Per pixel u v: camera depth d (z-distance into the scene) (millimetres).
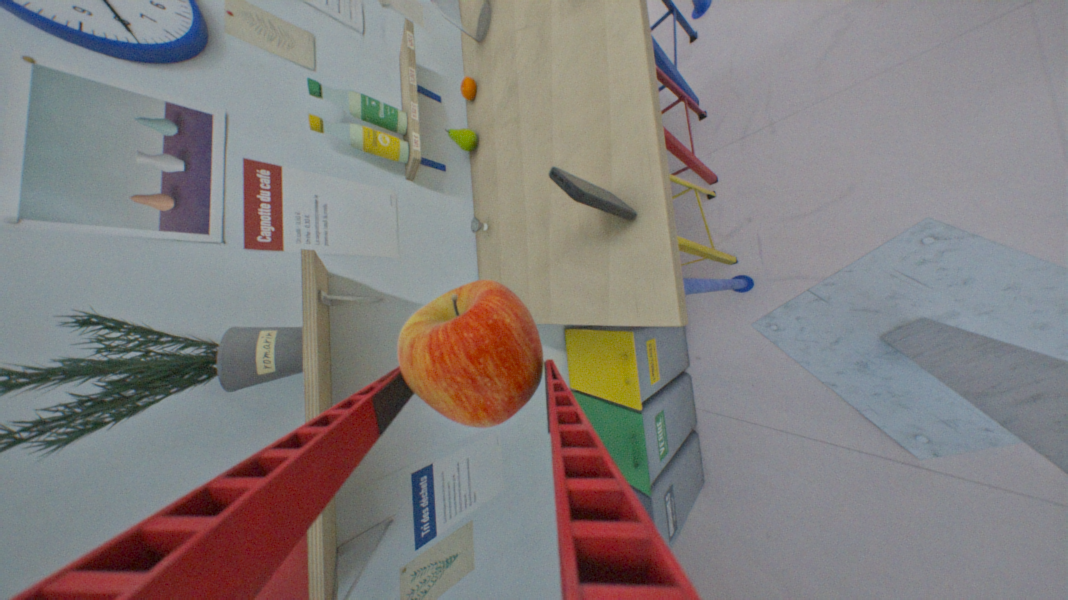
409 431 636
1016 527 574
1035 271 545
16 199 343
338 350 559
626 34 350
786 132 857
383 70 689
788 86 850
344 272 581
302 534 67
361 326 592
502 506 788
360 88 646
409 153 633
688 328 1132
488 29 690
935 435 646
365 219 619
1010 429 264
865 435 743
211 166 462
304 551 386
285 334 396
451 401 97
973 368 378
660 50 853
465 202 818
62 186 366
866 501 745
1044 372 302
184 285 429
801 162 831
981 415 597
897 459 700
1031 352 342
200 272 442
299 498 67
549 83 487
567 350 1032
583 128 420
